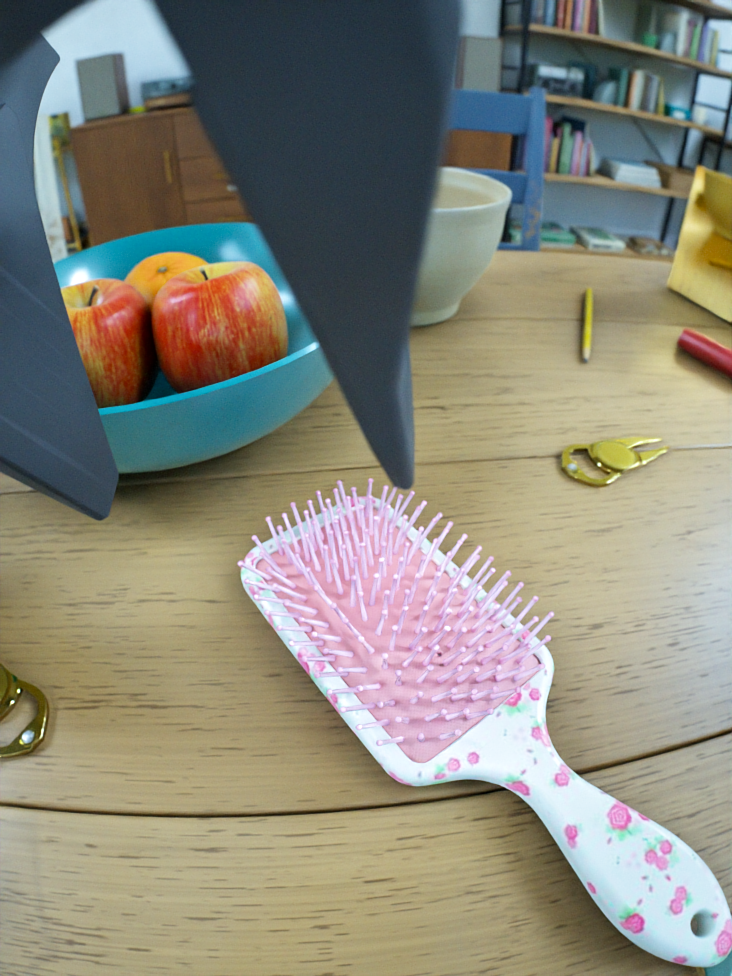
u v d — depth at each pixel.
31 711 0.196
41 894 0.144
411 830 0.169
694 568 0.250
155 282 0.305
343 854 0.163
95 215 2.096
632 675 0.210
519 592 0.244
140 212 2.123
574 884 0.151
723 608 0.231
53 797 0.171
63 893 0.146
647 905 0.129
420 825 0.171
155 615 0.235
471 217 0.342
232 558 0.259
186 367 0.267
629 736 0.190
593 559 0.257
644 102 2.033
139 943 0.137
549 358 0.398
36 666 0.212
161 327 0.263
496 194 0.405
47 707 0.196
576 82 2.032
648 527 0.272
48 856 0.155
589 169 2.295
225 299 0.254
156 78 2.080
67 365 0.107
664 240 2.814
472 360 0.393
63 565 0.254
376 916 0.148
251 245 0.379
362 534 0.241
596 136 2.431
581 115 2.352
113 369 0.264
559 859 0.158
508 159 2.109
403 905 0.150
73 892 0.146
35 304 0.099
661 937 0.121
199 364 0.265
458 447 0.319
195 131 1.917
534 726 0.182
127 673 0.213
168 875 0.155
